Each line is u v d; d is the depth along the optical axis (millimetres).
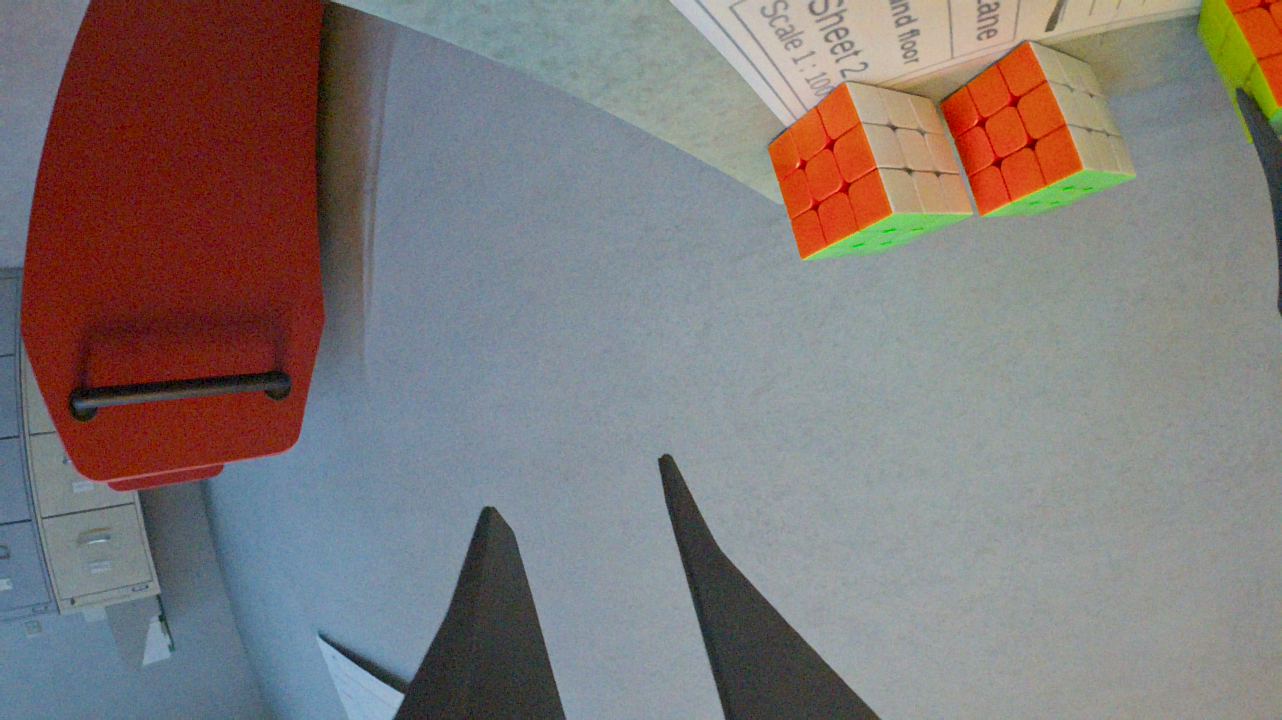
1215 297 178
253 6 584
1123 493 216
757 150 223
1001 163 179
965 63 161
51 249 346
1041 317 242
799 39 141
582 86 150
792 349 331
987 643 262
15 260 996
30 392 1066
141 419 431
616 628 437
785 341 333
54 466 1113
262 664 1667
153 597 1411
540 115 445
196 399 493
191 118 510
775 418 341
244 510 1320
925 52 153
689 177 363
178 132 494
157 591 1353
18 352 1033
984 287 259
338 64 726
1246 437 168
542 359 461
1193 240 183
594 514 440
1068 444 236
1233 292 170
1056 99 140
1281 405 152
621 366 411
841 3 125
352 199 679
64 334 359
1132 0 107
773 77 162
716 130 198
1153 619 199
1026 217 241
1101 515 224
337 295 720
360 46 674
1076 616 230
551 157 440
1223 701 156
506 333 487
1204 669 171
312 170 670
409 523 635
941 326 276
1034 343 245
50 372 340
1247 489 166
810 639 333
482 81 492
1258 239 155
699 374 371
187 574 1857
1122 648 210
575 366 439
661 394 391
